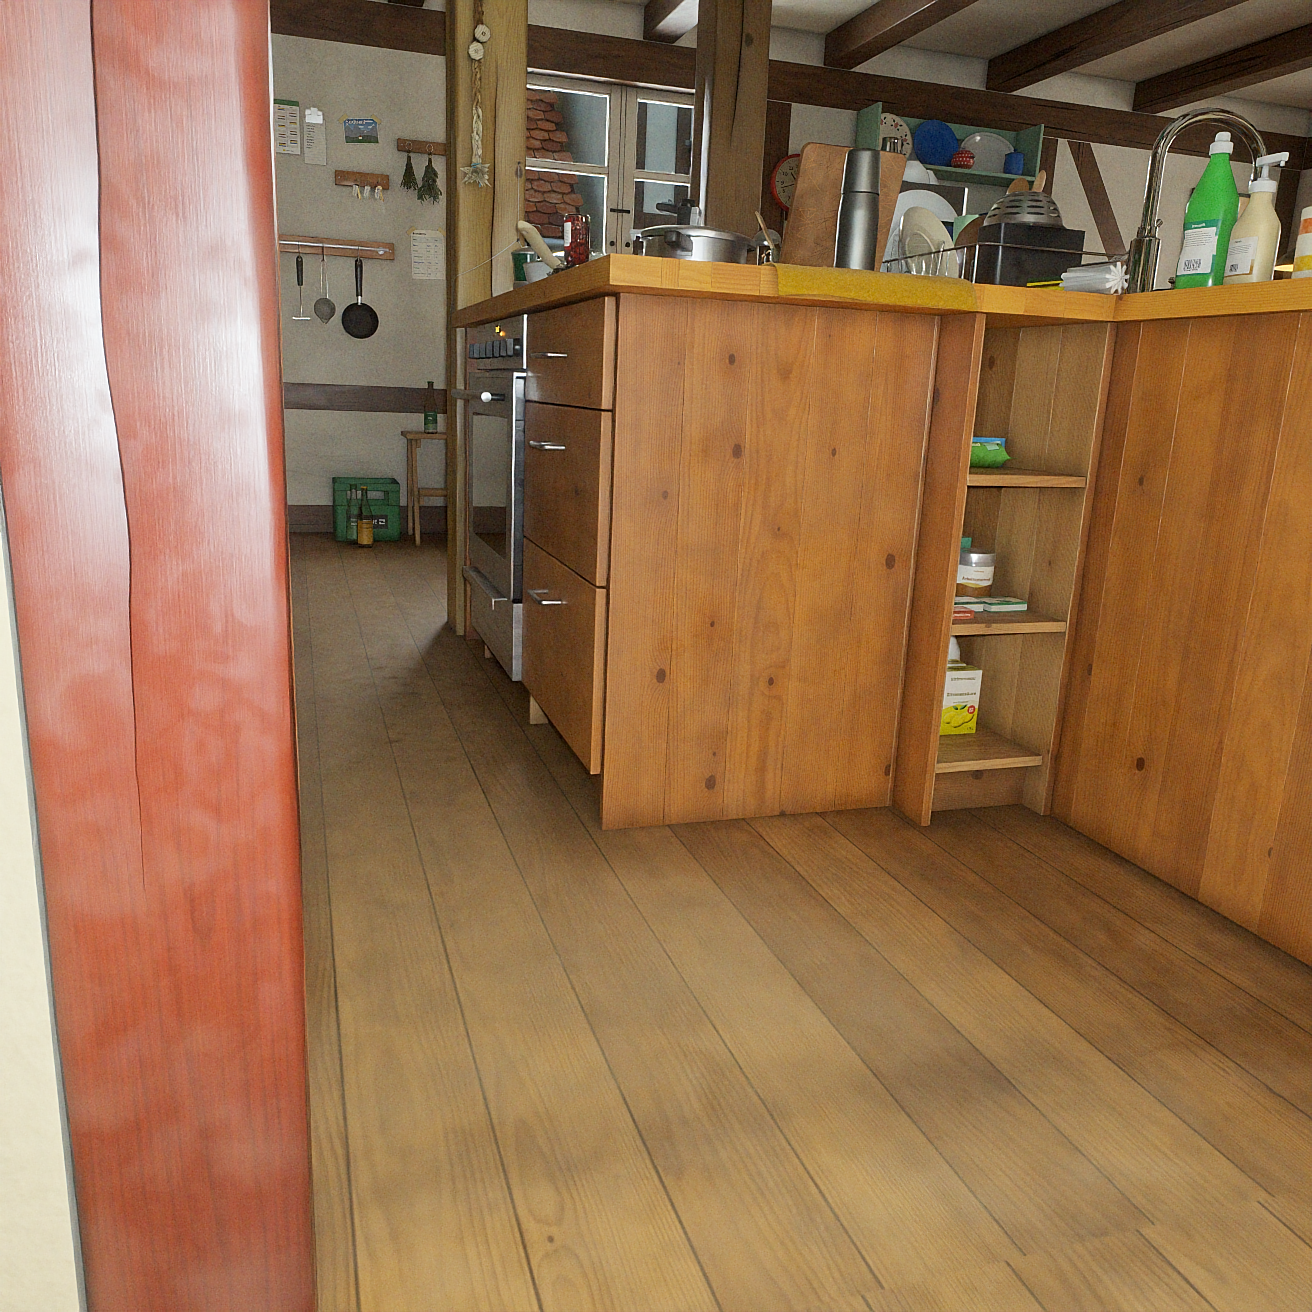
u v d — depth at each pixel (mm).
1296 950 1506
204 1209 713
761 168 3164
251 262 588
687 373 1691
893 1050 1252
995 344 2072
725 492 1757
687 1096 1155
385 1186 1007
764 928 1524
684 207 2349
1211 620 1627
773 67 5258
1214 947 1527
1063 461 1900
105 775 629
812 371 1753
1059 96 5745
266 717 648
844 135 5446
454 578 3178
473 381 2695
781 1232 973
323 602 3566
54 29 537
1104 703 1850
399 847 1735
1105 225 6010
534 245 2313
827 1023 1300
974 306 1642
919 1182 1043
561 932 1488
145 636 617
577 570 1854
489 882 1627
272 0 4566
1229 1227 1003
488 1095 1142
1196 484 1646
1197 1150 1105
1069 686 1933
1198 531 1645
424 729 2323
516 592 2324
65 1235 687
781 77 5281
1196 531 1649
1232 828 1603
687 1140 1087
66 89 545
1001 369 2057
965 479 1773
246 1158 713
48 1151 670
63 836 630
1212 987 1420
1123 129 5902
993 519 2096
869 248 1927
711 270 1541
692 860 1734
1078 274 1775
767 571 1814
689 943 1474
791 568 1826
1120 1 4688
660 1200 1005
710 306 1676
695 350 1686
